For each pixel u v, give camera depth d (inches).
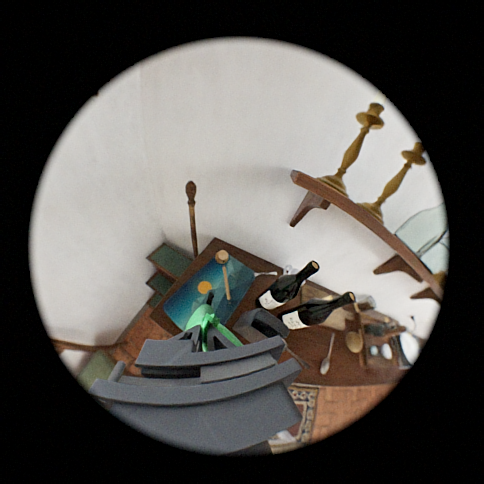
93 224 12.37
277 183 13.06
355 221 11.32
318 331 14.23
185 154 14.21
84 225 10.82
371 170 7.04
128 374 12.58
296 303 17.48
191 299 14.33
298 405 20.33
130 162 14.15
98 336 15.52
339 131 6.43
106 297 18.09
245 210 17.60
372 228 5.48
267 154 11.11
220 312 14.11
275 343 2.06
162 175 18.40
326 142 7.74
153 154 15.57
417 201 5.28
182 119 10.37
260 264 22.00
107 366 11.01
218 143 11.90
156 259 27.17
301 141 8.77
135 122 10.40
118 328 22.62
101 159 9.32
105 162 10.14
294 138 8.84
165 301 13.04
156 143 13.85
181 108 9.23
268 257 22.51
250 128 9.60
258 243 21.12
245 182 14.56
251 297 16.81
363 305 16.72
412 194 5.37
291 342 12.71
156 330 32.03
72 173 6.41
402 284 11.57
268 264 22.48
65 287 8.72
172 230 30.09
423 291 8.78
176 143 13.21
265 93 6.45
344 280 18.13
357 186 8.87
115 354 20.41
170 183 19.14
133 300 27.91
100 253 15.16
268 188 13.96
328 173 9.70
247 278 19.01
